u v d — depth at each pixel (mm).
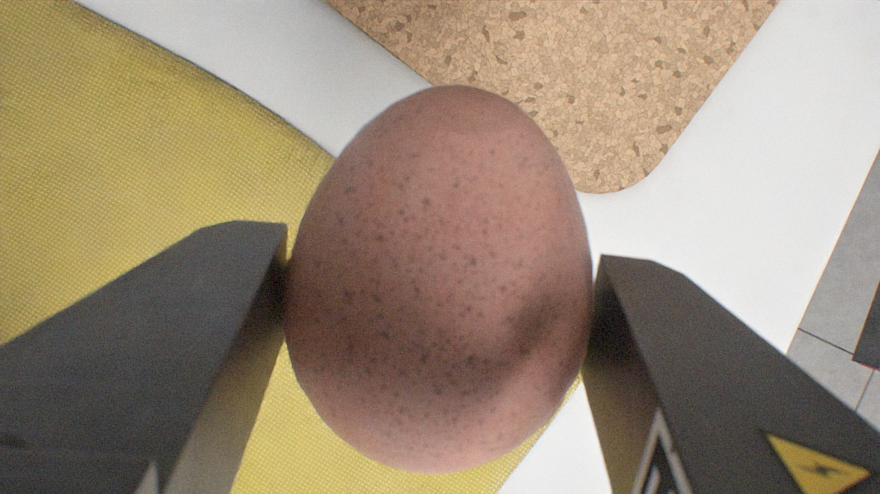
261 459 284
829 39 297
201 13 281
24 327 278
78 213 278
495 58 284
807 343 1243
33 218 277
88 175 278
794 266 297
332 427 138
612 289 134
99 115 278
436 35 283
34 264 278
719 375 111
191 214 281
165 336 106
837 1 296
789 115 296
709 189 295
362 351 120
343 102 285
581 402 293
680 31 289
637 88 288
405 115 121
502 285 116
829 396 110
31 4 275
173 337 106
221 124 280
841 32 297
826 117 297
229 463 111
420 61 282
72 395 93
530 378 124
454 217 114
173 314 111
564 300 124
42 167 277
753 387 110
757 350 119
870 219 1246
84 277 279
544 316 121
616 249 293
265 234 138
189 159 280
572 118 287
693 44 289
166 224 280
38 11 275
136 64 278
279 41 283
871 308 1248
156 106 279
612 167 288
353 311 119
